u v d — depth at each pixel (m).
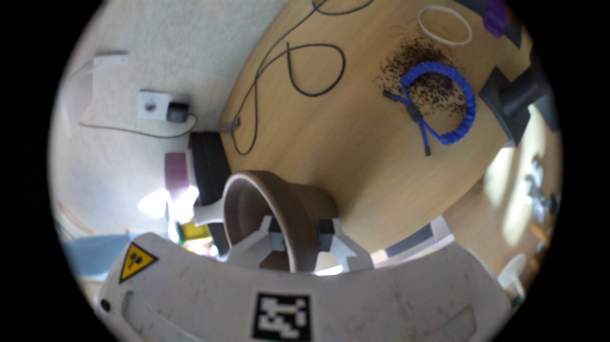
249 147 0.282
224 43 0.247
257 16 0.229
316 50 0.176
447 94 0.085
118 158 0.215
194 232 0.279
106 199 0.212
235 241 0.139
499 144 0.051
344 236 0.078
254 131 0.270
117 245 0.148
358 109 0.147
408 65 0.106
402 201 0.120
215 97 0.352
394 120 0.124
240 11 0.198
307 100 0.189
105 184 0.193
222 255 0.225
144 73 0.160
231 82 0.347
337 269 0.983
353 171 0.153
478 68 0.054
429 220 0.101
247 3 0.188
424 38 0.087
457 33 0.057
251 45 0.290
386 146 0.130
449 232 0.105
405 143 0.118
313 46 0.179
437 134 0.093
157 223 0.569
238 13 0.200
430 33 0.076
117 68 0.088
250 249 0.067
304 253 0.078
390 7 0.099
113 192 0.240
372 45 0.127
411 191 0.115
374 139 0.138
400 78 0.106
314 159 0.184
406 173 0.118
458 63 0.069
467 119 0.069
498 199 0.305
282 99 0.220
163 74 0.202
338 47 0.151
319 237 0.081
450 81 0.081
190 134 0.349
